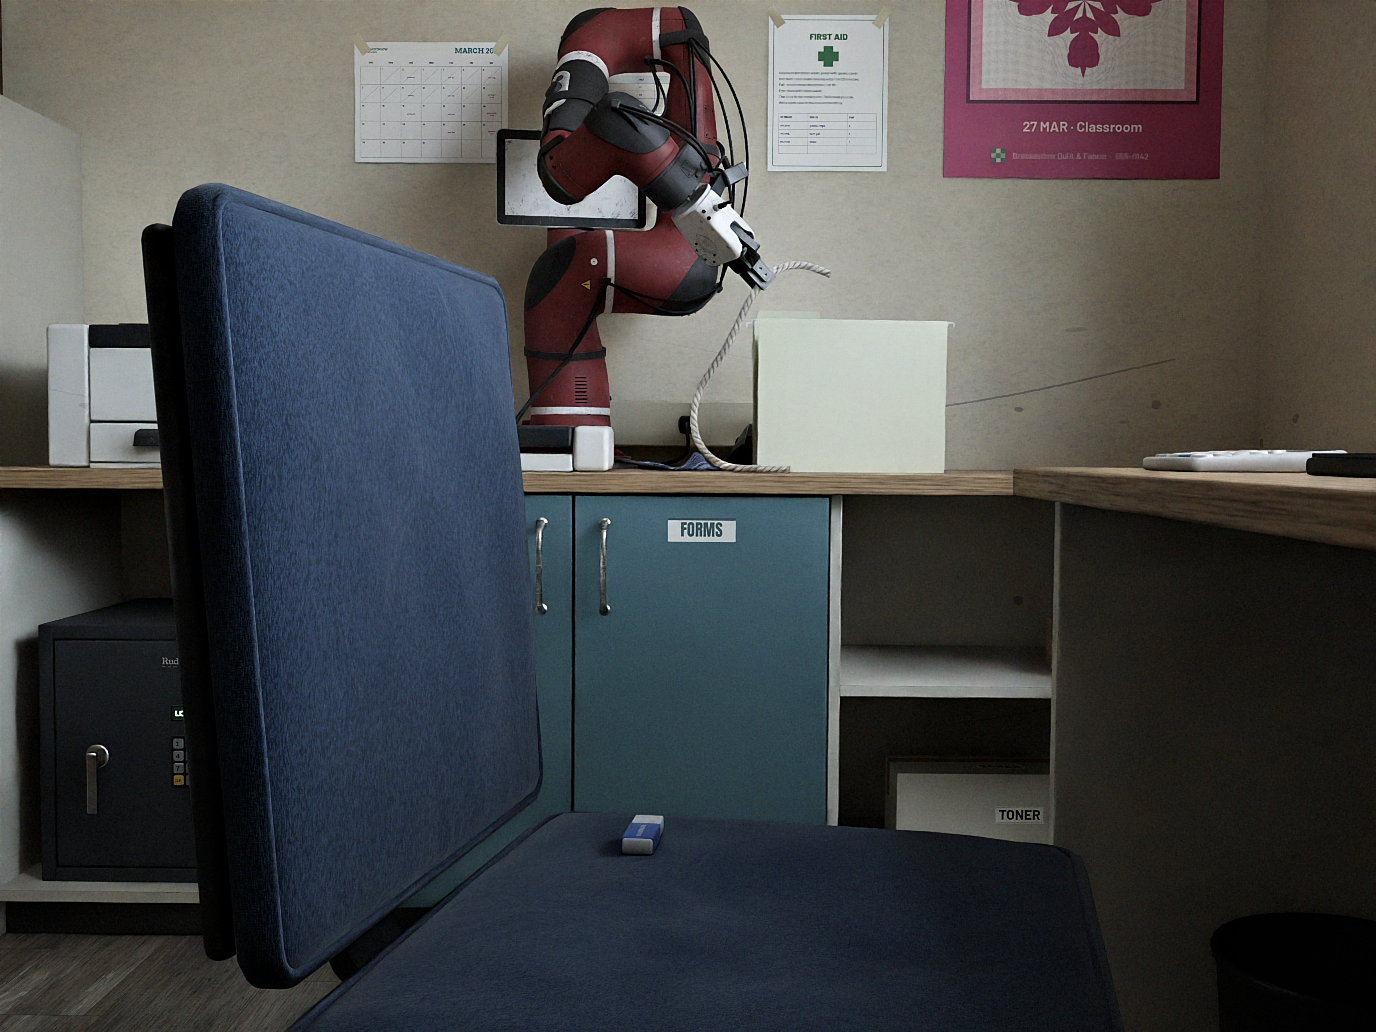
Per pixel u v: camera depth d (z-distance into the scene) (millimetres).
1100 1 2377
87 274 2423
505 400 1046
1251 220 2395
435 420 913
